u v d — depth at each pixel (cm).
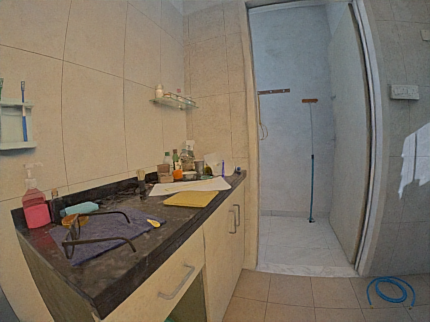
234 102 117.3
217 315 69.6
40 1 34.9
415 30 64.3
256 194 117.8
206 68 121.5
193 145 132.5
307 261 126.9
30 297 34.2
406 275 81.0
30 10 33.1
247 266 127.9
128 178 79.0
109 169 70.0
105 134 68.0
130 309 25.5
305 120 198.3
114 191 70.4
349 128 128.4
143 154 90.2
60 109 49.2
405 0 62.2
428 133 71.4
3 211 32.3
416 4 59.4
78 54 52.7
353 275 98.8
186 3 121.0
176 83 119.0
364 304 73.2
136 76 83.1
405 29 67.2
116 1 64.1
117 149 74.2
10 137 34.6
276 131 213.0
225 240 79.8
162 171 94.3
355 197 116.4
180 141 125.2
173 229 39.5
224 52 115.1
